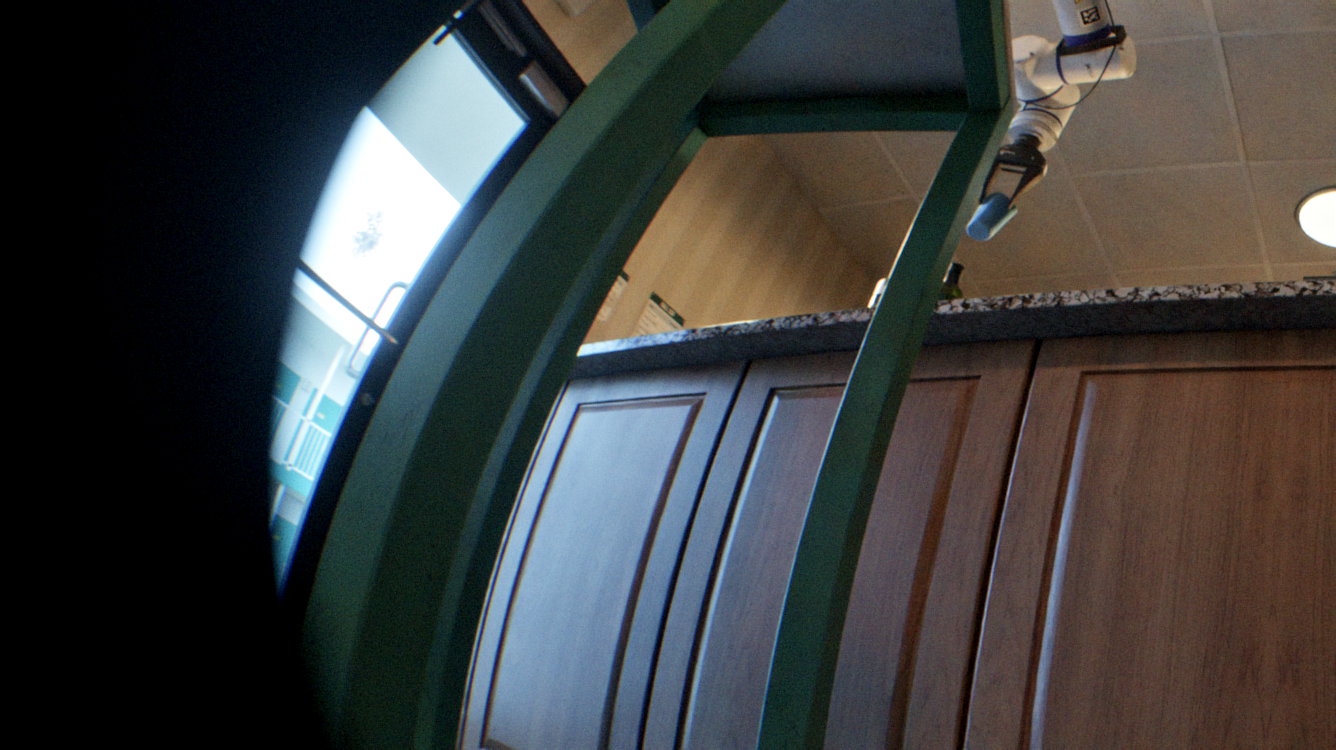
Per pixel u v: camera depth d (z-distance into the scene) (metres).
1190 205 3.055
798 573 0.499
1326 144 2.730
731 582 1.099
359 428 1.196
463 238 1.471
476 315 0.171
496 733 1.005
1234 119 2.629
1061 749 0.950
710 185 2.376
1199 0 2.160
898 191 2.952
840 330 1.231
